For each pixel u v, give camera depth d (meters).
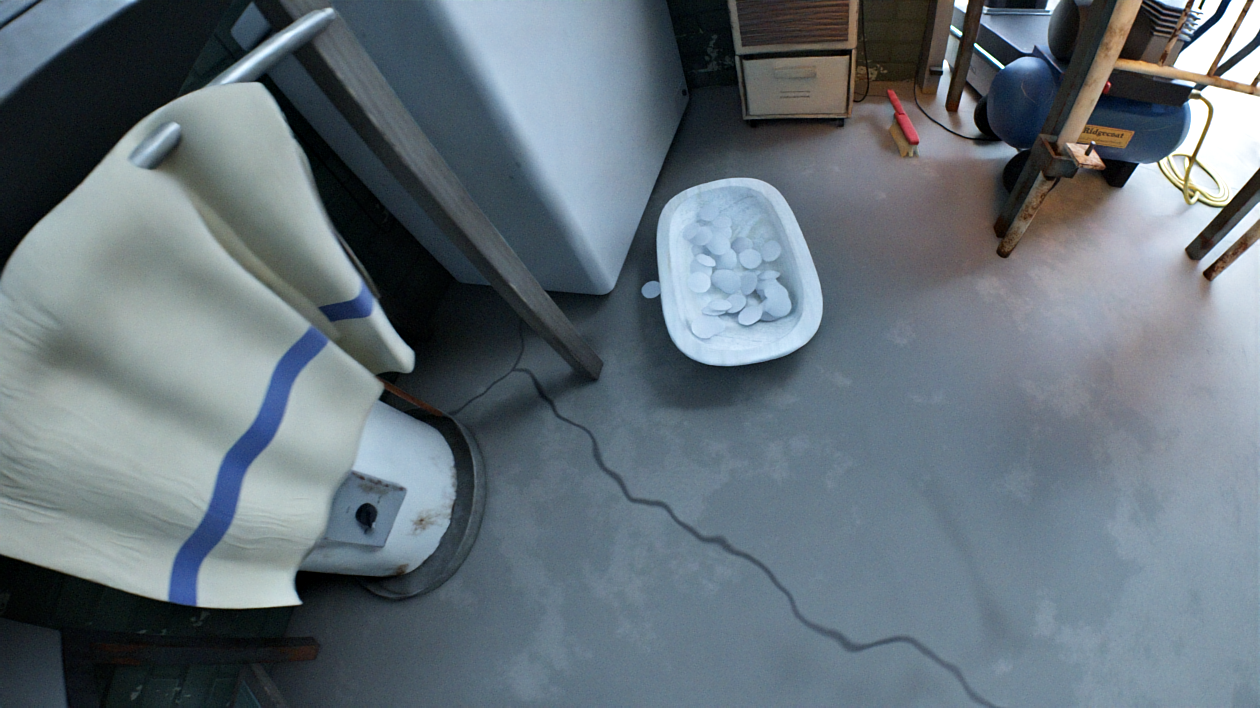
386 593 0.624
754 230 0.893
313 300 0.266
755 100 1.092
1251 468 0.290
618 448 0.724
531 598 0.594
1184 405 0.403
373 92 0.315
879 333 0.703
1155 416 0.422
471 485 0.748
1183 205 0.583
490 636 0.565
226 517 0.176
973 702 0.329
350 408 0.297
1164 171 0.642
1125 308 0.539
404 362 0.333
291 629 0.625
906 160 0.938
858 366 0.681
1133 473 0.398
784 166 1.048
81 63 0.116
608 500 0.670
